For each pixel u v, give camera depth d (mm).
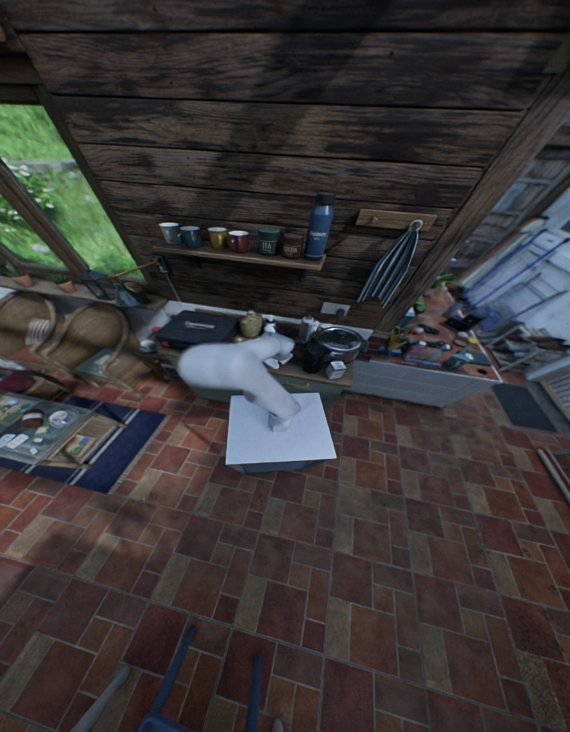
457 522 1358
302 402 1027
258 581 1136
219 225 939
